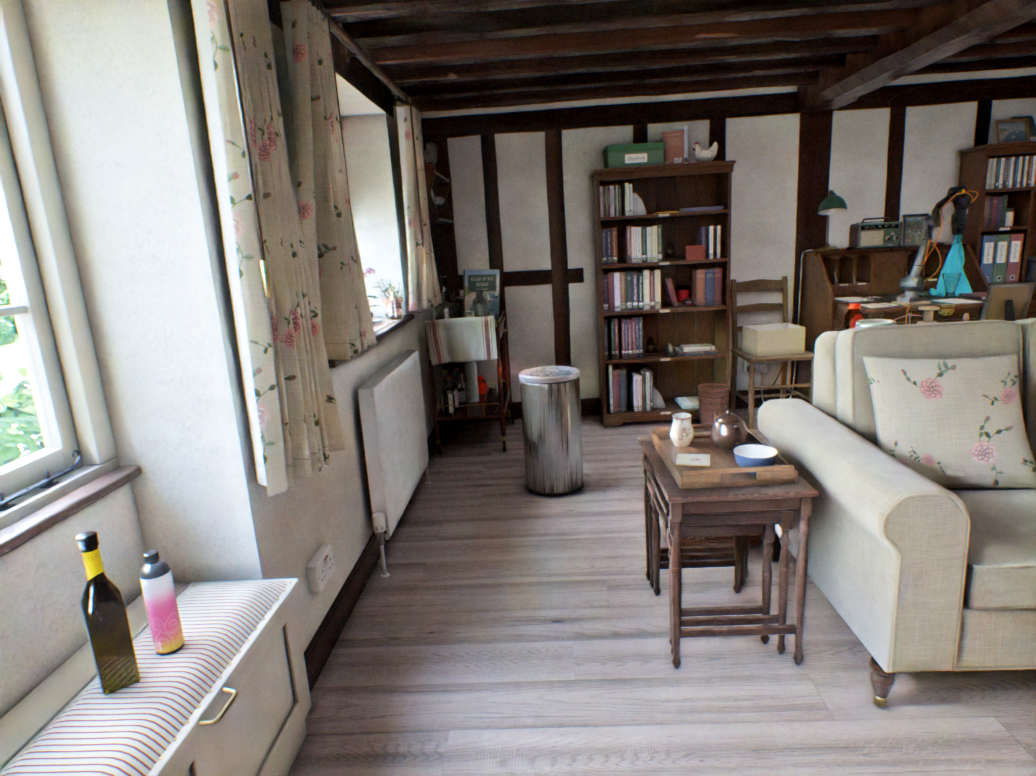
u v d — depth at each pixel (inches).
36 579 51.41
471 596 94.60
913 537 61.32
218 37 53.34
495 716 70.41
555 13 101.51
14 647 49.03
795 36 114.66
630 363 180.63
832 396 90.17
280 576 69.93
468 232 174.95
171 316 59.70
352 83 106.28
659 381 181.52
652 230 163.88
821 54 128.44
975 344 82.92
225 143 54.76
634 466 143.20
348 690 76.01
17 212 54.56
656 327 178.09
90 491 56.29
